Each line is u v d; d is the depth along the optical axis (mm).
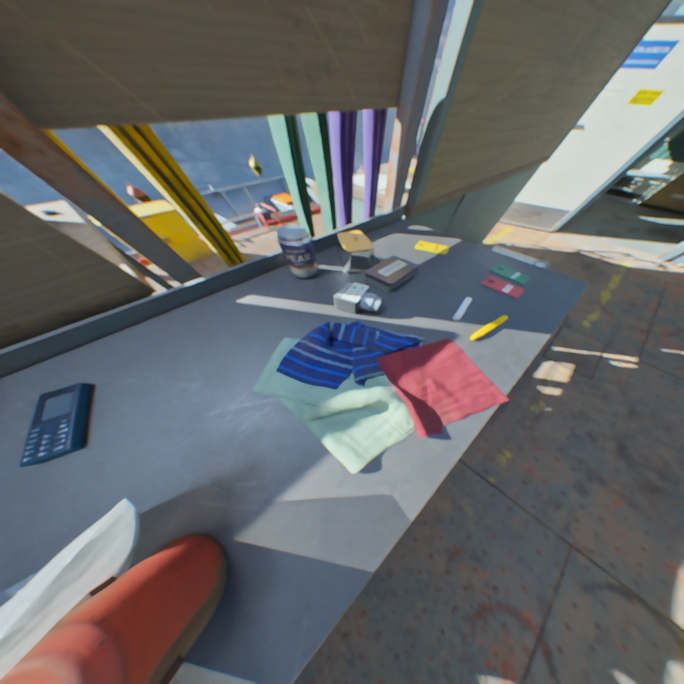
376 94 401
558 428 978
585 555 718
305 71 313
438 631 613
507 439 942
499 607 643
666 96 1295
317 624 162
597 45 674
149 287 364
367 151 548
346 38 314
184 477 217
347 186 588
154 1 206
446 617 629
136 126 283
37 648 100
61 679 93
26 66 191
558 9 470
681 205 2503
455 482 838
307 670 568
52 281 281
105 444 234
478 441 934
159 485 212
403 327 352
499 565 699
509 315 376
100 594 128
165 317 352
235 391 275
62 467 219
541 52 537
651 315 1469
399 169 538
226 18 238
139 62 225
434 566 694
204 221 416
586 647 602
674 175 2552
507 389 287
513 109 644
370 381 280
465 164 704
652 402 1069
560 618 633
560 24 507
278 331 340
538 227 2202
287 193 3488
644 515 789
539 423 990
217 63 257
